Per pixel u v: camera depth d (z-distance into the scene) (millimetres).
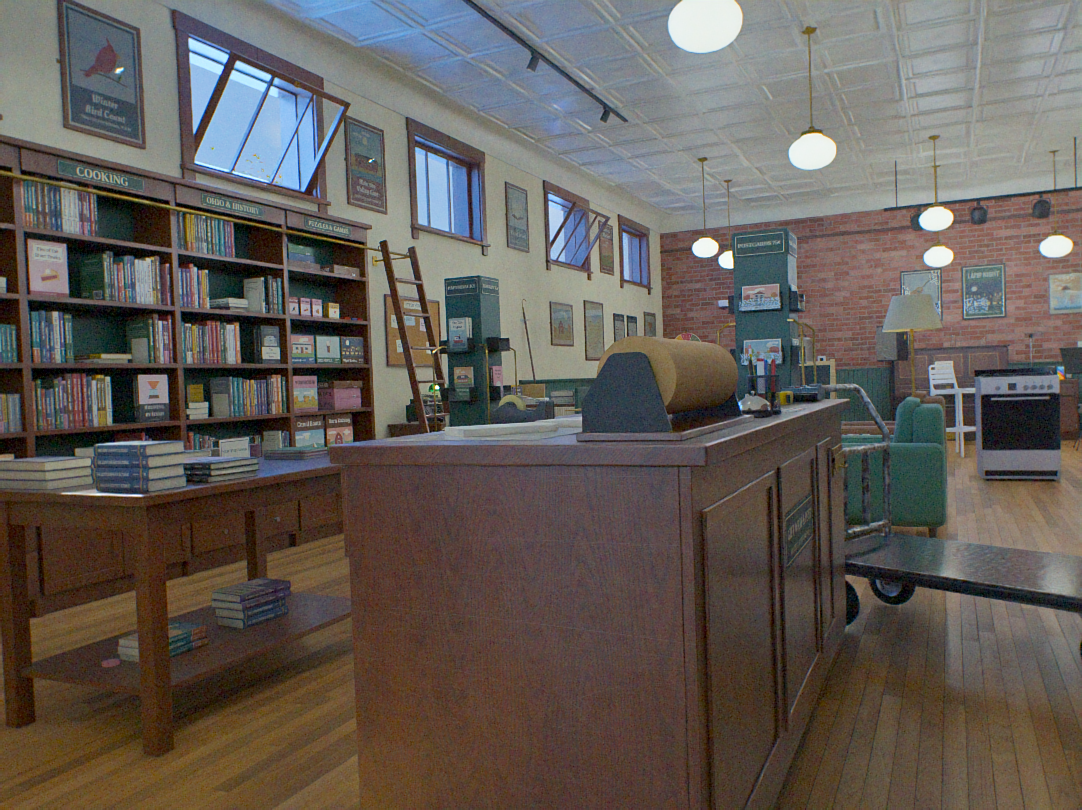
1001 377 7596
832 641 2789
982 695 2705
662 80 7579
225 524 5146
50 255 4232
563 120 8574
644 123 8801
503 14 6063
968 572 3066
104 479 2534
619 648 1386
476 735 1505
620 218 12359
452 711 1524
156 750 2469
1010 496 6769
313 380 5967
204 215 4988
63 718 2800
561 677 1432
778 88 7912
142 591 2466
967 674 2894
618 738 1393
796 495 2208
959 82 7936
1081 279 11672
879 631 3410
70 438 4592
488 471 1473
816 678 2455
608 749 1402
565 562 1420
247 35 5821
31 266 4142
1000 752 2304
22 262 4072
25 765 2449
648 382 1405
